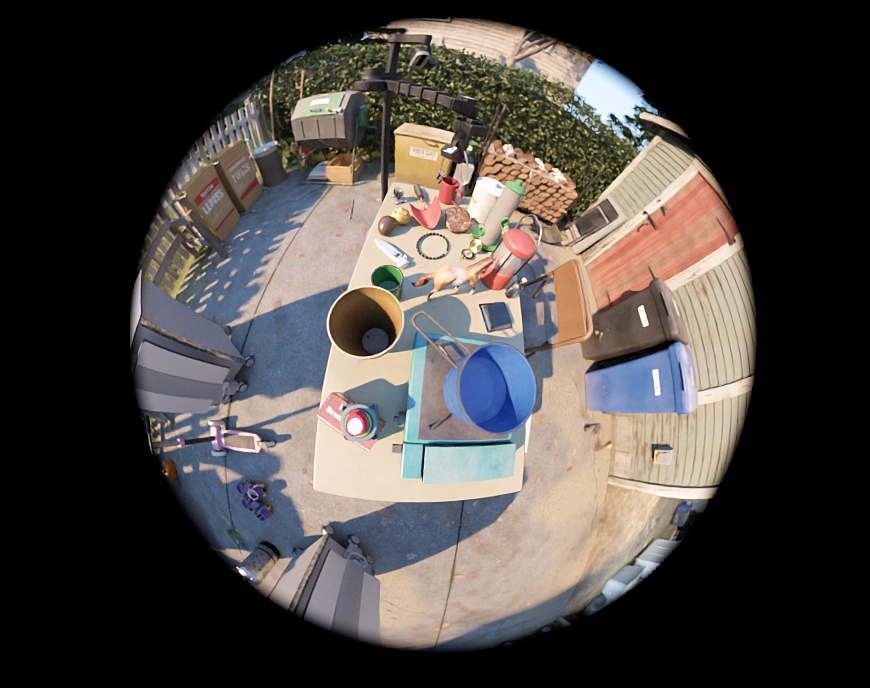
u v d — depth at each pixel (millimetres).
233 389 724
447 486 393
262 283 1068
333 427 317
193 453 502
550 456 1194
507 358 344
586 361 1583
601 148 1213
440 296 557
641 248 1283
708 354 600
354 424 274
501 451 369
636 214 1273
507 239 443
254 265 1084
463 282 472
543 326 967
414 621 456
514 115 1254
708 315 615
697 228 594
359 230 1417
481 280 612
